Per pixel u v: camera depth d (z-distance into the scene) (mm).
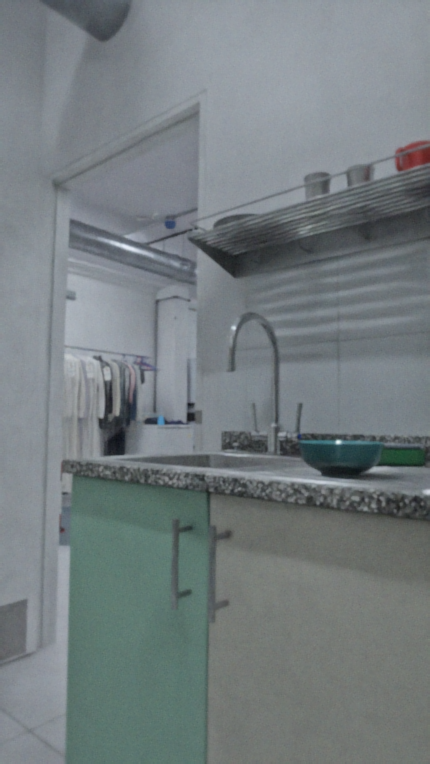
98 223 5358
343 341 1333
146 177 4328
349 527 716
